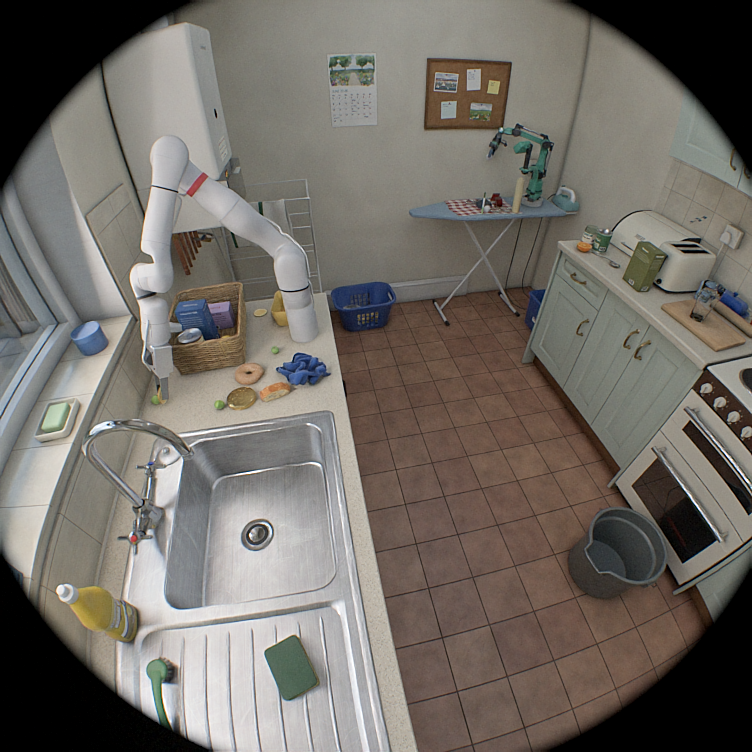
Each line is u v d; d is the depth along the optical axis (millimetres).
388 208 2539
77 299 989
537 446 2004
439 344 2670
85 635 587
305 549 915
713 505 1179
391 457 1966
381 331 2794
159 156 793
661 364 1405
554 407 2211
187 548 819
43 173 741
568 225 2625
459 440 2043
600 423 1827
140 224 1188
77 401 778
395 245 2745
